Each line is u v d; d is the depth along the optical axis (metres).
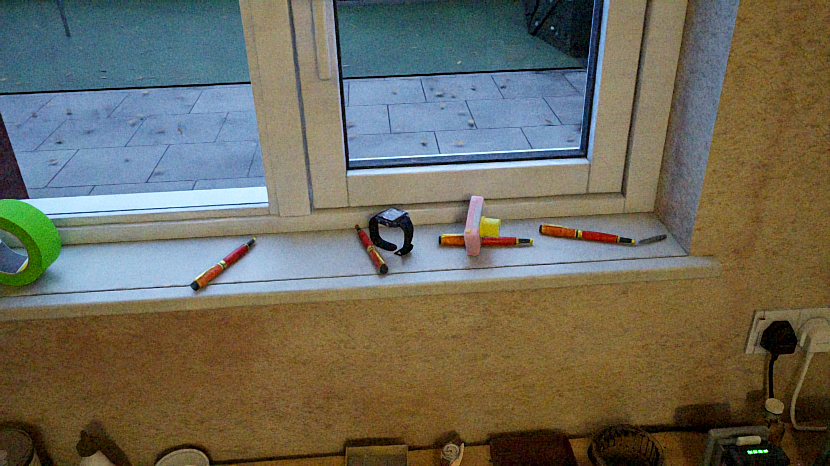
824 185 1.001
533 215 1.153
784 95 0.927
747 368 1.168
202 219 1.121
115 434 1.138
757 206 1.011
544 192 1.150
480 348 1.105
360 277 1.010
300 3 0.973
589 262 1.031
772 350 1.103
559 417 1.193
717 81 0.927
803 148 0.969
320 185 1.114
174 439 1.153
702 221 1.017
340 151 1.087
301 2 0.972
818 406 1.226
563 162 1.133
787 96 0.929
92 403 1.103
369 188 1.123
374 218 1.056
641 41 1.046
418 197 1.137
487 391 1.151
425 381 1.131
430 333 1.083
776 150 0.968
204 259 1.064
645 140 1.100
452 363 1.116
